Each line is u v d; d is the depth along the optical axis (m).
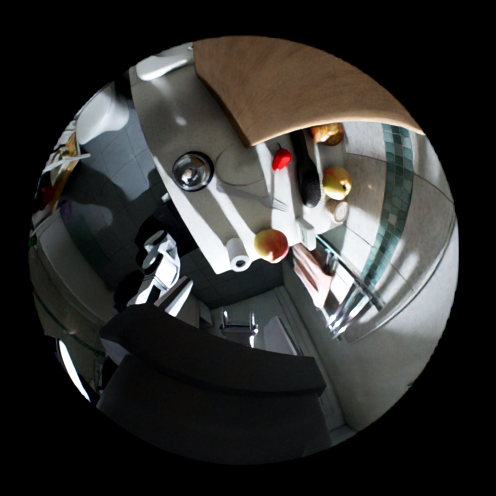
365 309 0.259
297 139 0.200
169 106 0.120
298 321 1.491
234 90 0.077
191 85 0.097
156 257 0.560
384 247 0.229
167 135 0.161
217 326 1.764
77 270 0.741
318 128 0.166
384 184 0.163
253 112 0.095
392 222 0.180
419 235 0.098
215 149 0.205
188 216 0.274
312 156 0.240
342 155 0.239
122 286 1.096
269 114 0.079
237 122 0.149
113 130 0.360
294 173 0.262
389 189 0.154
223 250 0.347
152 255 0.555
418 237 0.103
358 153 0.191
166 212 0.871
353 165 0.232
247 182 0.259
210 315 1.874
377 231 0.244
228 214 0.293
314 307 0.969
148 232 0.915
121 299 1.140
